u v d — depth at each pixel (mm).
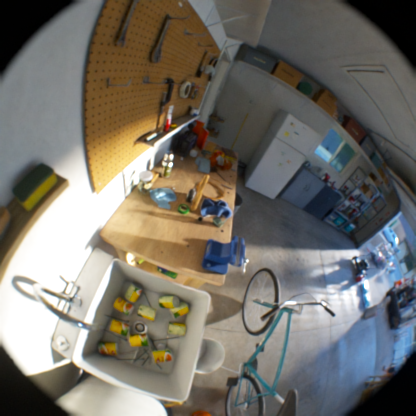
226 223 895
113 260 561
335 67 779
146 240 650
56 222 290
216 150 1449
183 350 537
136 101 420
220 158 1338
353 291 2065
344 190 3006
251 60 1579
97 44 120
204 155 1320
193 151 1281
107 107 304
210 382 742
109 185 554
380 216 2722
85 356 271
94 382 202
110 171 486
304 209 3310
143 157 787
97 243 584
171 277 1169
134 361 448
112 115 346
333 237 3131
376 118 985
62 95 152
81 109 234
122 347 490
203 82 1022
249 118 2591
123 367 364
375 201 2841
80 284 423
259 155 2635
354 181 2655
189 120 986
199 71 747
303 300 1648
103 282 494
